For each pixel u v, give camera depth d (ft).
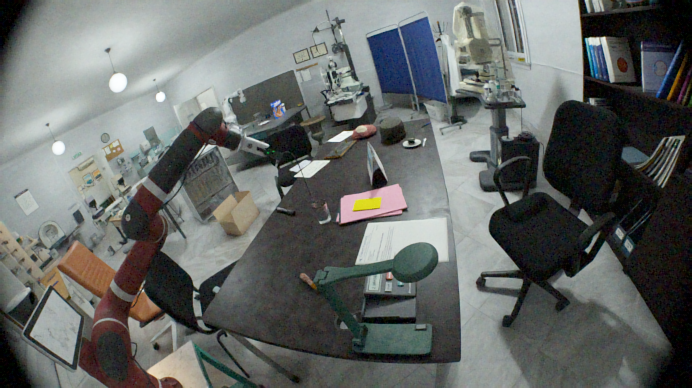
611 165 1.882
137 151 18.898
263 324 2.129
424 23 9.072
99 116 14.367
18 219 7.336
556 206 3.114
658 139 2.073
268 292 2.511
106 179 14.951
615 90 3.012
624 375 1.418
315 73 17.968
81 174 19.633
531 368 2.384
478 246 5.085
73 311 1.218
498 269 4.342
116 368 1.154
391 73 14.779
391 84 15.407
